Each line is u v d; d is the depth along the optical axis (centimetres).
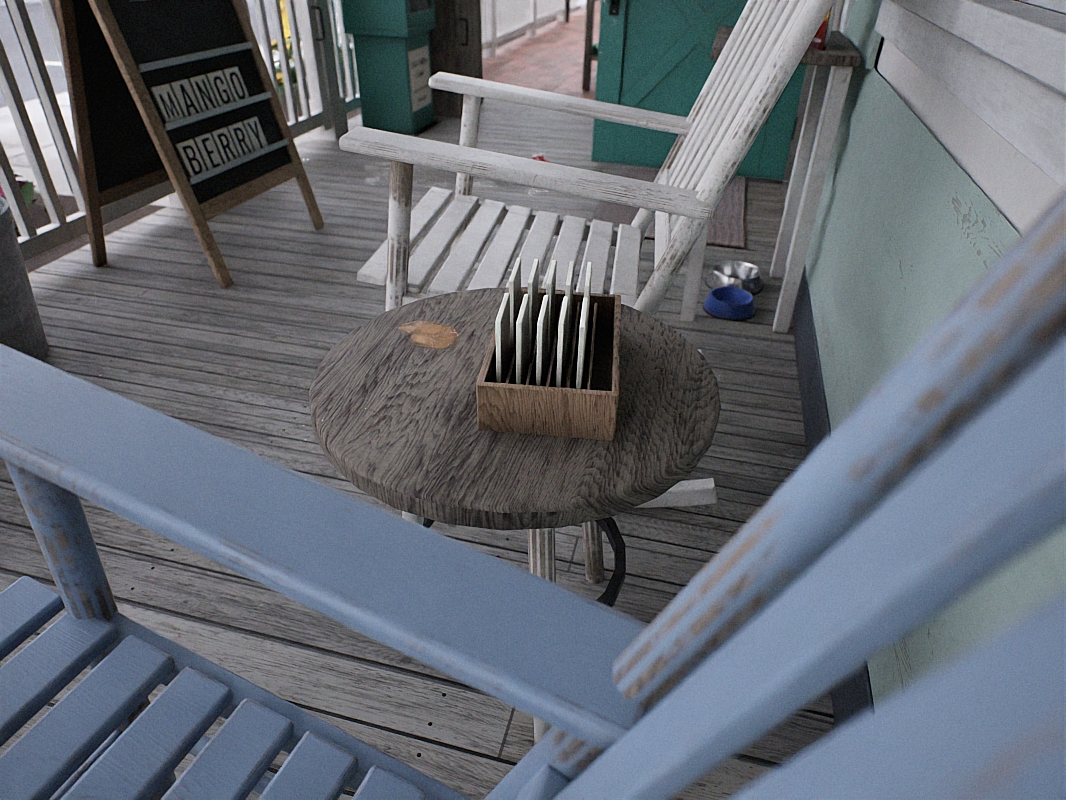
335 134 379.0
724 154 102.5
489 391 74.1
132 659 61.7
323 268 241.1
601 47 317.4
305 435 162.5
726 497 146.3
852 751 16.3
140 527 137.4
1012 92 76.4
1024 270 20.7
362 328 96.3
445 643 39.1
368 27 363.5
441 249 138.0
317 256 249.3
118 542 134.0
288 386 179.9
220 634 117.1
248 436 162.0
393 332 95.5
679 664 34.8
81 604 62.8
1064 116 63.9
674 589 126.0
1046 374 17.4
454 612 40.8
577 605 42.3
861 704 93.8
